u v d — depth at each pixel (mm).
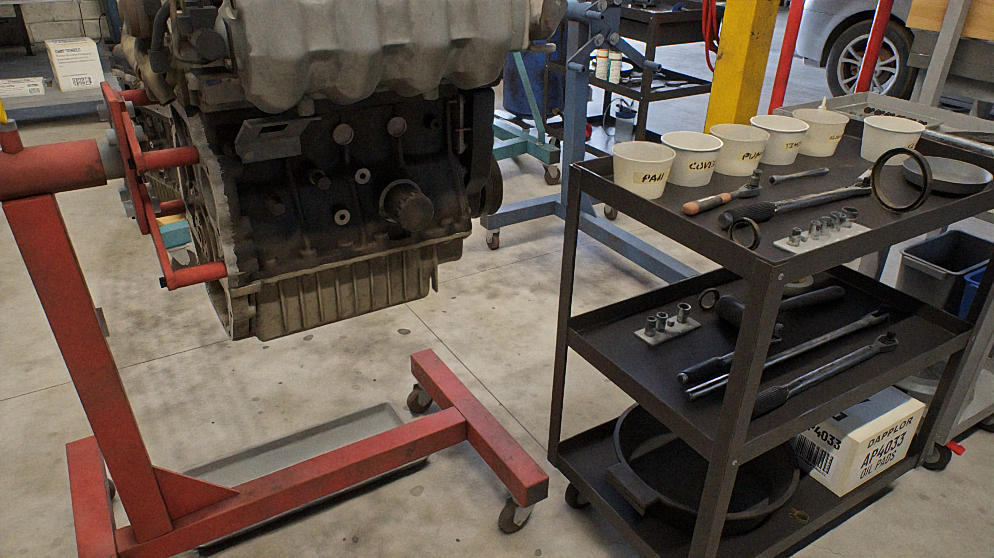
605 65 3457
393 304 1351
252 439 1870
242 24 828
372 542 1583
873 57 2583
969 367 1619
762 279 974
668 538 1446
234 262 1074
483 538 1600
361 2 861
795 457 1522
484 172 1340
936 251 2538
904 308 1603
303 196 1166
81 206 3191
